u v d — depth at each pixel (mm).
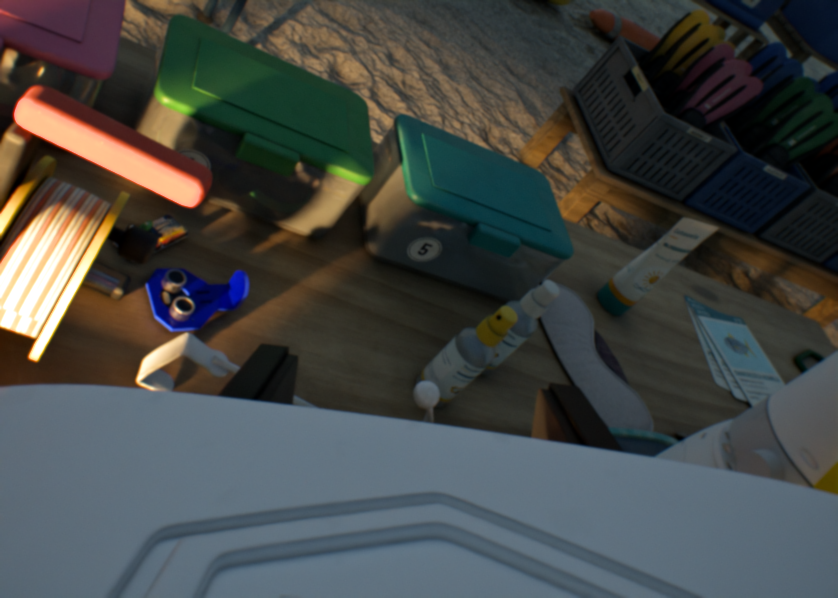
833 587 61
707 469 81
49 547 51
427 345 761
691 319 1076
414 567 55
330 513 61
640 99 2406
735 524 69
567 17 4186
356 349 708
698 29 2467
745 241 2676
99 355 572
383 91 2628
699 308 1103
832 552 67
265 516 58
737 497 75
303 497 61
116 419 74
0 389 79
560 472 73
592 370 859
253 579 51
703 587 57
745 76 2370
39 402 76
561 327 883
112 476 62
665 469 79
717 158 2440
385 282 789
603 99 2554
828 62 4293
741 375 1037
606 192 2485
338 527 57
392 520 59
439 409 714
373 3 3036
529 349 842
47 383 539
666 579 57
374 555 56
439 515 61
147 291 626
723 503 73
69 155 682
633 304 968
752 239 2685
